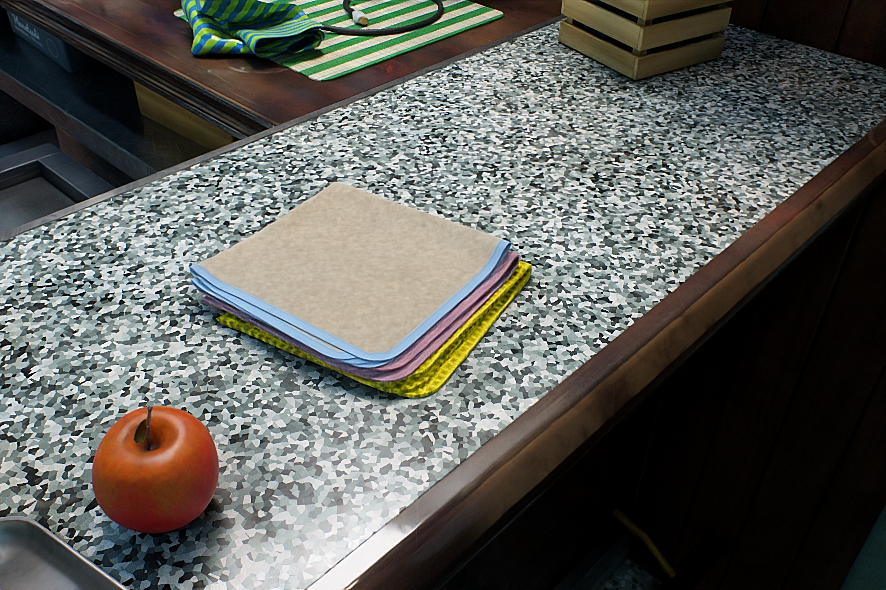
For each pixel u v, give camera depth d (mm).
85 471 457
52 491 446
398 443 478
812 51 972
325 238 602
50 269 602
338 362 508
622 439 1319
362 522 435
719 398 1319
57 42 1244
